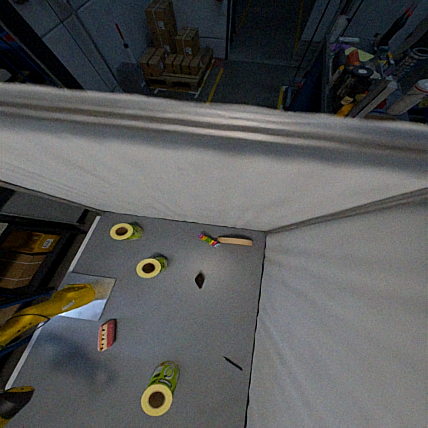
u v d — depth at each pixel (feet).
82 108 0.366
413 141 0.337
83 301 2.093
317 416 0.912
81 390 1.913
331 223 1.150
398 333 0.620
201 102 7.373
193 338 2.113
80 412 1.844
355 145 0.376
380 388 0.641
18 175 1.183
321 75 3.867
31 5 3.679
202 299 2.282
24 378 1.946
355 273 0.860
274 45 9.227
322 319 1.028
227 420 1.834
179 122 0.370
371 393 0.668
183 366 2.006
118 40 6.010
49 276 4.593
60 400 1.879
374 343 0.700
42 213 3.891
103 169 0.849
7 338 1.322
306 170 0.582
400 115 3.025
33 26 3.793
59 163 0.839
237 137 0.395
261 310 2.118
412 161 0.461
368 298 0.765
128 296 2.284
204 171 0.700
